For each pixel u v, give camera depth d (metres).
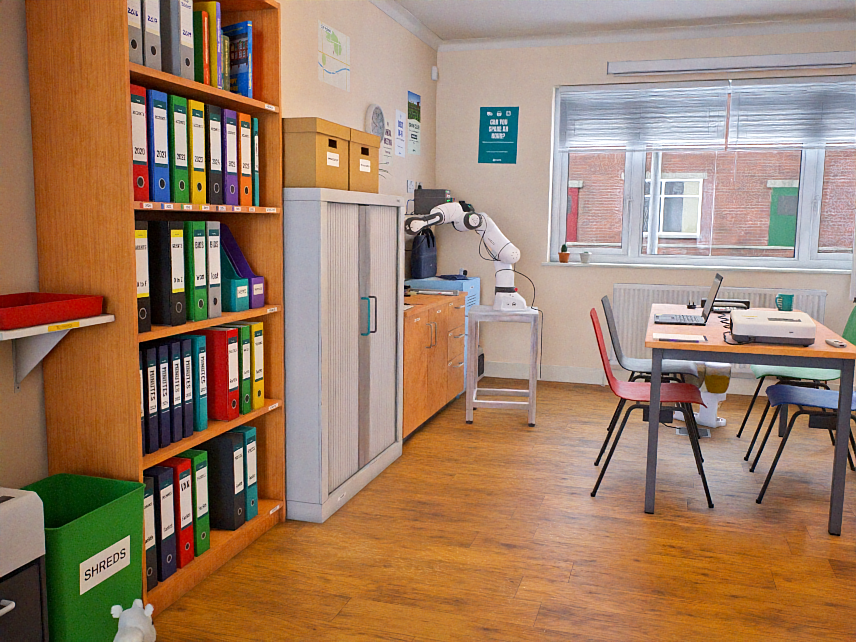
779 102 5.386
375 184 3.610
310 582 2.627
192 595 2.526
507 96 5.889
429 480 3.677
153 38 2.241
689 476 3.783
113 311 2.208
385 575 2.686
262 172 2.991
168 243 2.364
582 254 5.857
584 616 2.423
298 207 3.005
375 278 3.638
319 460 3.106
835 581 2.683
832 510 3.073
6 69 2.151
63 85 2.170
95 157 2.166
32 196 2.261
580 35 5.650
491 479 3.702
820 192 5.475
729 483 3.688
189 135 2.444
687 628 2.358
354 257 3.381
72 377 2.277
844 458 3.038
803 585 2.650
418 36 5.540
